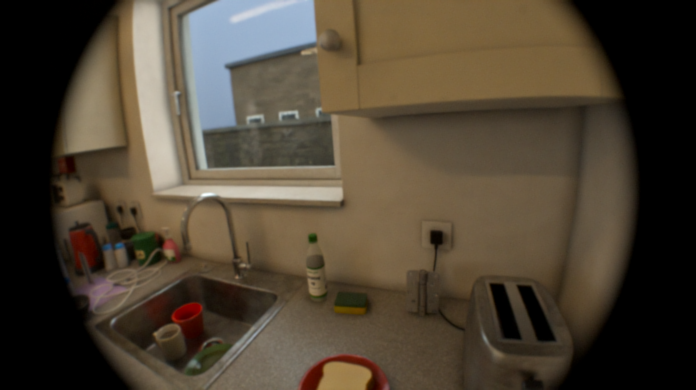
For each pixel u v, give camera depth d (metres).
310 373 0.530
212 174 1.268
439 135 0.687
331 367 0.525
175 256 1.107
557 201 0.616
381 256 0.831
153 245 1.105
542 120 0.589
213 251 1.119
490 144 0.647
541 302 0.440
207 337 0.878
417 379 0.511
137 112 1.112
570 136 0.573
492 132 0.638
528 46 0.324
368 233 0.828
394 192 0.767
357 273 0.878
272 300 0.878
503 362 0.343
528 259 0.672
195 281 1.010
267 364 0.575
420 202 0.746
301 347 0.626
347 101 0.427
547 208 0.628
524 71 0.328
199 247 1.150
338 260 0.893
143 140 1.136
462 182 0.693
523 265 0.681
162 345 0.742
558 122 0.577
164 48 1.185
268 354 0.606
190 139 1.273
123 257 1.070
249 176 1.185
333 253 0.894
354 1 0.392
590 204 0.523
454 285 0.766
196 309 0.933
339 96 0.430
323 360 0.562
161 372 0.531
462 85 0.362
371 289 0.854
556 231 0.631
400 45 0.385
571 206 0.605
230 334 0.895
